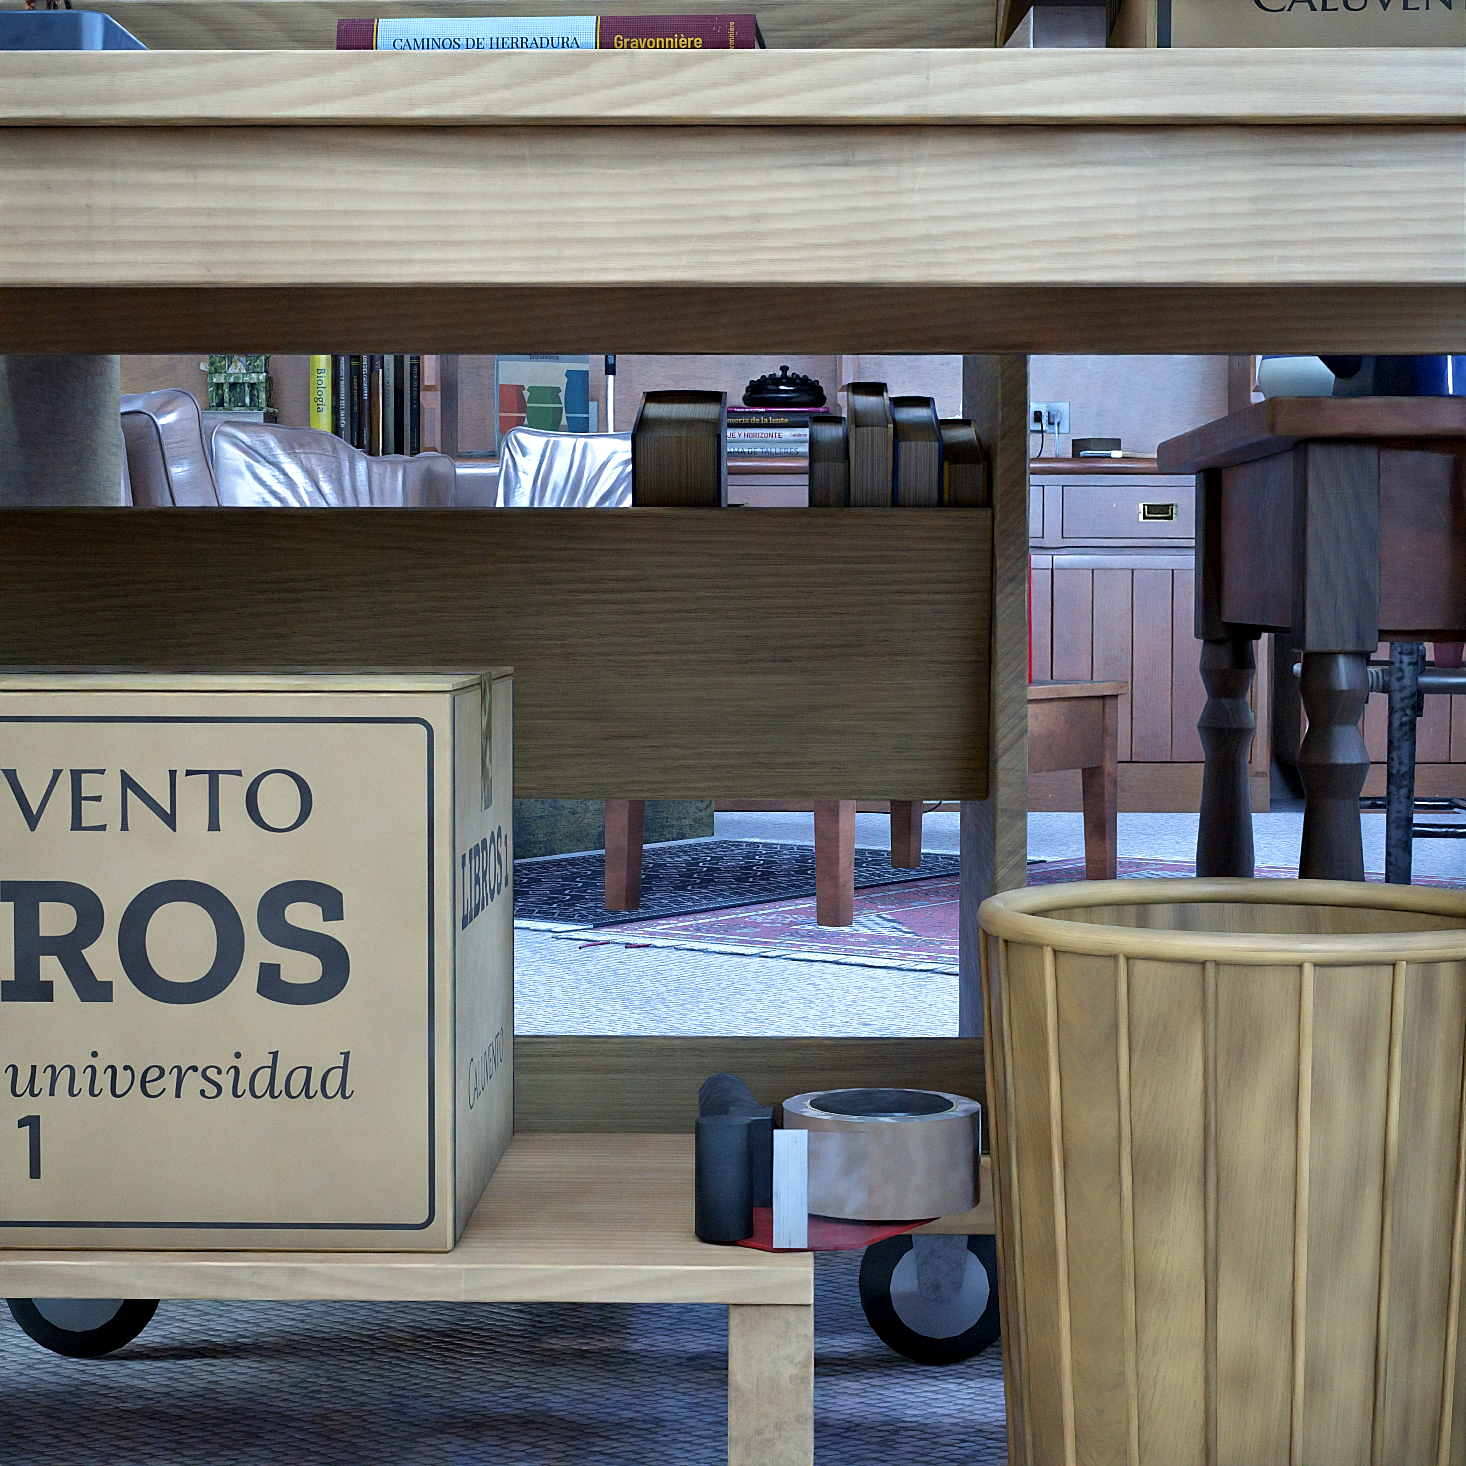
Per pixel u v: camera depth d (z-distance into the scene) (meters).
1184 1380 1.367
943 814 6.422
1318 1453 1.359
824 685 1.845
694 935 4.120
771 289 1.713
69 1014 1.404
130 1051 1.404
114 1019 1.403
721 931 4.168
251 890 1.399
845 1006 3.461
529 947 4.024
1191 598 6.460
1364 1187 1.348
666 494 1.834
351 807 1.396
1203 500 2.262
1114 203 1.320
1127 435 6.885
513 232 1.326
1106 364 6.879
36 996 1.404
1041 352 1.712
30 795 1.399
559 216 1.326
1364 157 1.316
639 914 4.386
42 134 1.329
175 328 1.722
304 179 1.327
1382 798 4.843
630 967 3.814
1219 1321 1.358
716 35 1.511
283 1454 1.666
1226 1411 1.362
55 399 2.006
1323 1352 1.354
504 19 1.523
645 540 1.821
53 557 1.833
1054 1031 1.392
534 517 1.818
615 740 1.858
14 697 1.397
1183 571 6.457
